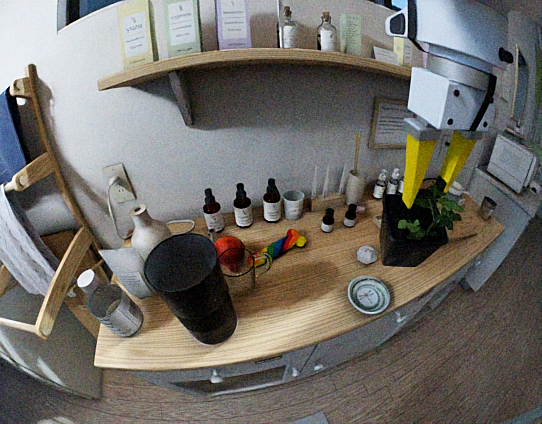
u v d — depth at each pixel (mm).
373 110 566
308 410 699
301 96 508
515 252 1152
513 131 708
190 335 346
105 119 412
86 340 773
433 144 144
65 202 495
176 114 464
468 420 316
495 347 599
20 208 322
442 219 201
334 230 572
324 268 468
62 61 273
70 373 528
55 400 475
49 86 294
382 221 296
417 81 123
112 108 403
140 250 422
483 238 466
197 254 318
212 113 486
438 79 99
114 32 291
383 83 517
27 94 247
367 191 733
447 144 697
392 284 408
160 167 533
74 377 538
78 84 331
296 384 823
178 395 760
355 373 825
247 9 273
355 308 375
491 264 816
